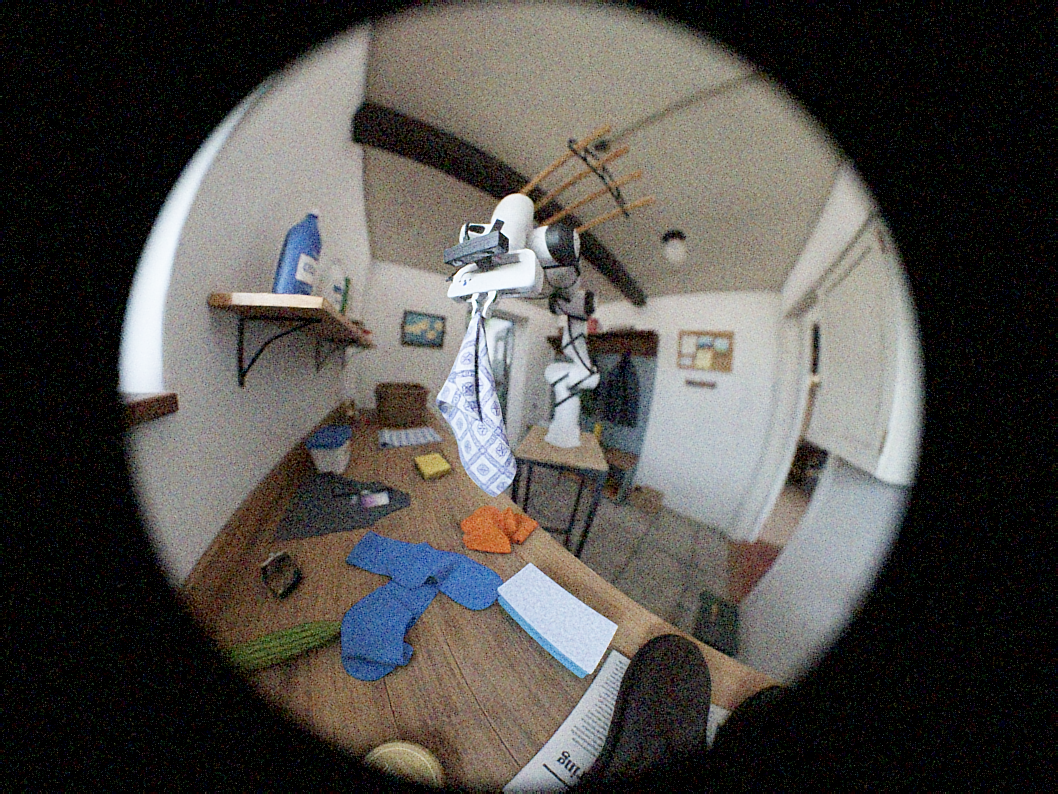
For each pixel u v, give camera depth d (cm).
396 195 64.7
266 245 15.7
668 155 33.5
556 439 84.4
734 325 104.7
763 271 64.9
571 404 81.5
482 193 71.7
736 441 105.2
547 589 19.4
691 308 133.6
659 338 162.1
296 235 16.8
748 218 40.4
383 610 13.6
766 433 85.3
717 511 108.9
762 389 89.3
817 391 25.9
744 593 43.9
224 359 12.1
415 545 25.9
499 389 318.4
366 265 112.5
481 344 30.9
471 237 28.0
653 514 140.2
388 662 7.6
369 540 24.4
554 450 78.4
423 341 169.9
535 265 25.8
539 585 20.1
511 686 8.2
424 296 162.7
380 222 83.2
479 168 49.0
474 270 32.0
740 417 103.8
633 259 113.7
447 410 34.1
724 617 28.9
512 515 37.7
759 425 90.5
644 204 45.5
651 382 169.8
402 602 16.2
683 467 141.1
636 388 164.0
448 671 9.0
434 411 189.5
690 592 60.7
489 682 8.5
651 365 169.3
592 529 130.1
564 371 81.4
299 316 22.5
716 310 115.5
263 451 22.2
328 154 18.7
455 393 27.9
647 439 173.0
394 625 12.0
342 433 45.4
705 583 62.6
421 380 176.3
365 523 28.3
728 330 109.4
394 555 23.6
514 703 6.3
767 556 58.3
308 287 22.9
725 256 72.8
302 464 37.4
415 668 8.3
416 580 20.2
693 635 28.4
